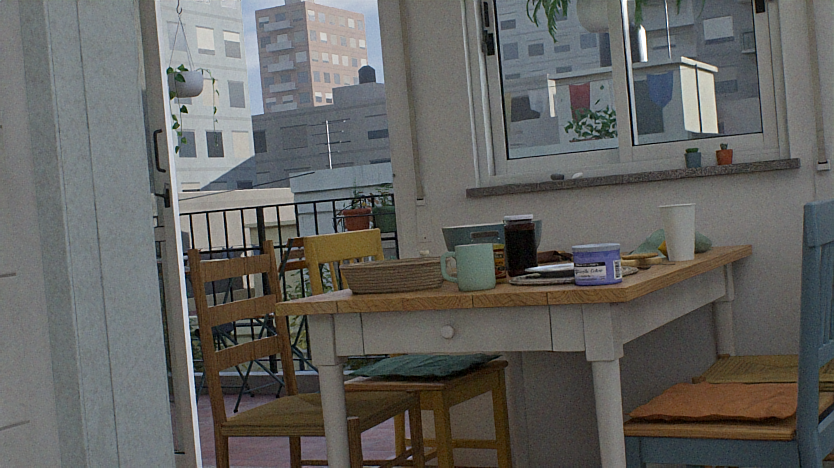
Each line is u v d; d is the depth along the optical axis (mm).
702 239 3007
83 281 1140
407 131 3728
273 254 3118
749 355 3264
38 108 1129
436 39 3661
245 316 2980
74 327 1125
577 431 3516
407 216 3745
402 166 3743
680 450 2274
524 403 3482
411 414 2972
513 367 3467
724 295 3158
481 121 3636
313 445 4704
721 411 2265
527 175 3574
